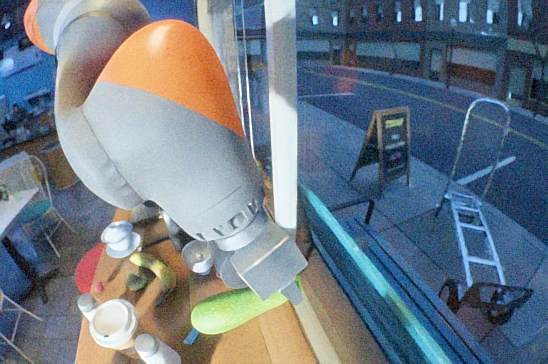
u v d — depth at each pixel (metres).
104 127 0.136
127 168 0.148
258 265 0.198
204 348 0.366
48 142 2.779
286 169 0.660
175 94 0.149
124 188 0.153
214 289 0.494
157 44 0.147
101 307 0.313
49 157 2.446
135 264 0.549
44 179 2.956
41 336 0.902
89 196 2.528
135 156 0.146
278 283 0.211
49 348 0.851
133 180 0.155
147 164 0.153
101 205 2.354
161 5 4.290
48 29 0.200
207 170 0.177
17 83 3.651
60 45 0.175
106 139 0.137
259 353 0.360
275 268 0.206
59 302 1.192
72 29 0.168
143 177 0.158
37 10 0.198
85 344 0.326
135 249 0.599
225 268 0.220
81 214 2.190
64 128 0.133
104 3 0.181
